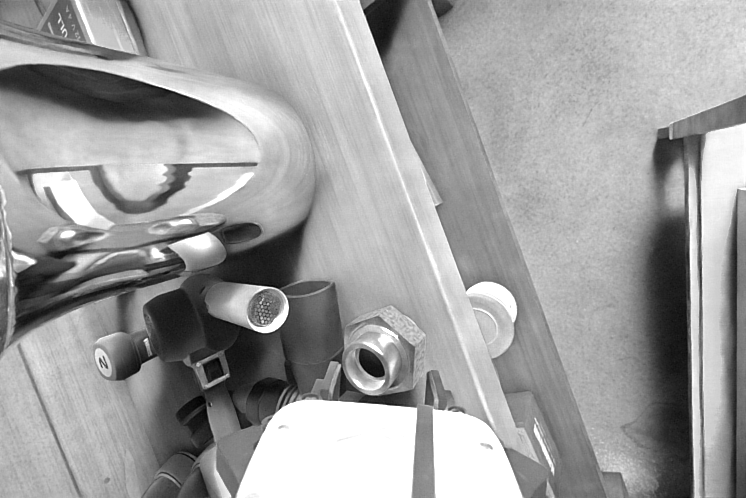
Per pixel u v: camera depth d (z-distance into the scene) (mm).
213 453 404
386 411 161
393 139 301
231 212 258
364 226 320
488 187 874
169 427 574
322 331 315
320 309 313
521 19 979
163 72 233
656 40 857
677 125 768
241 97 278
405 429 149
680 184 891
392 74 931
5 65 153
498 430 304
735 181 682
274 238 327
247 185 263
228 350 456
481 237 908
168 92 223
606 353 1050
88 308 609
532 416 864
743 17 782
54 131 163
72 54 190
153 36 401
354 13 310
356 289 339
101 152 181
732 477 782
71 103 173
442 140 904
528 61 992
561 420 907
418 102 913
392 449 137
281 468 124
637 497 1091
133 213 198
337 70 301
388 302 325
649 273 960
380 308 330
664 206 915
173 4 376
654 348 990
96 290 208
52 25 380
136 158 196
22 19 529
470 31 1045
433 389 212
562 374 884
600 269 1013
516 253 875
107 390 598
